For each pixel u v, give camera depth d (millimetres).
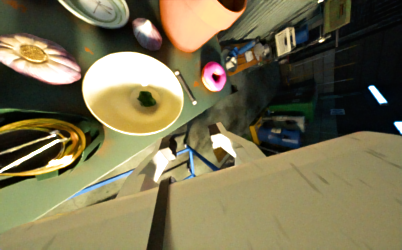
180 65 250
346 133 1608
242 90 1928
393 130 1373
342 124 1782
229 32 859
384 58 2063
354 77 2441
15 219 118
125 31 182
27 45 97
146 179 52
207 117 1370
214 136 70
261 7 695
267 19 963
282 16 1041
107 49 167
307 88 2549
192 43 214
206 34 187
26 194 123
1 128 97
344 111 2021
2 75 113
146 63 162
